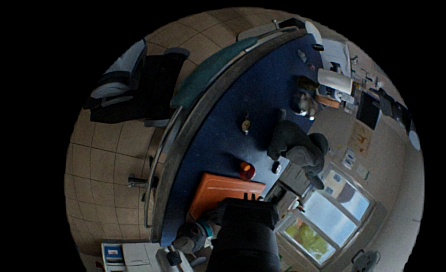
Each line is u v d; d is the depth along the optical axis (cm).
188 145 21.3
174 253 37.3
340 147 147.9
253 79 18.2
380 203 84.8
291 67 19.4
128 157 50.9
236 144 29.7
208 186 30.2
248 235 10.5
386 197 77.2
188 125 22.2
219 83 19.0
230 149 29.5
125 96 14.3
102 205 38.2
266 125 32.5
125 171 53.3
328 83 27.5
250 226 12.2
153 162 19.9
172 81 33.0
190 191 28.5
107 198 43.0
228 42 32.1
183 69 38.2
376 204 93.6
